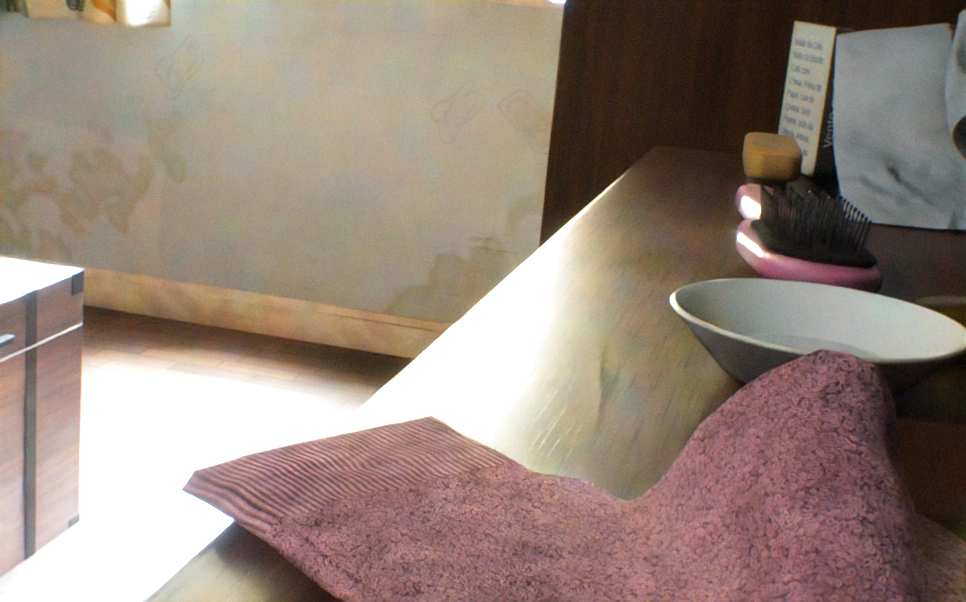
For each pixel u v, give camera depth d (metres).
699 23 1.195
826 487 0.302
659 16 1.202
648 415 0.459
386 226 3.670
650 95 1.220
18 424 2.300
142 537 2.518
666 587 0.312
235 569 0.323
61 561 2.397
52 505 2.450
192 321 3.863
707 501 0.330
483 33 3.485
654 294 0.624
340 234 3.708
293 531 0.329
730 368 0.496
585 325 0.561
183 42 3.691
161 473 2.812
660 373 0.506
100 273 3.907
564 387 0.480
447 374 0.482
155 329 3.772
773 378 0.339
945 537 0.359
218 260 3.816
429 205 3.627
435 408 0.446
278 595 0.313
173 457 2.900
